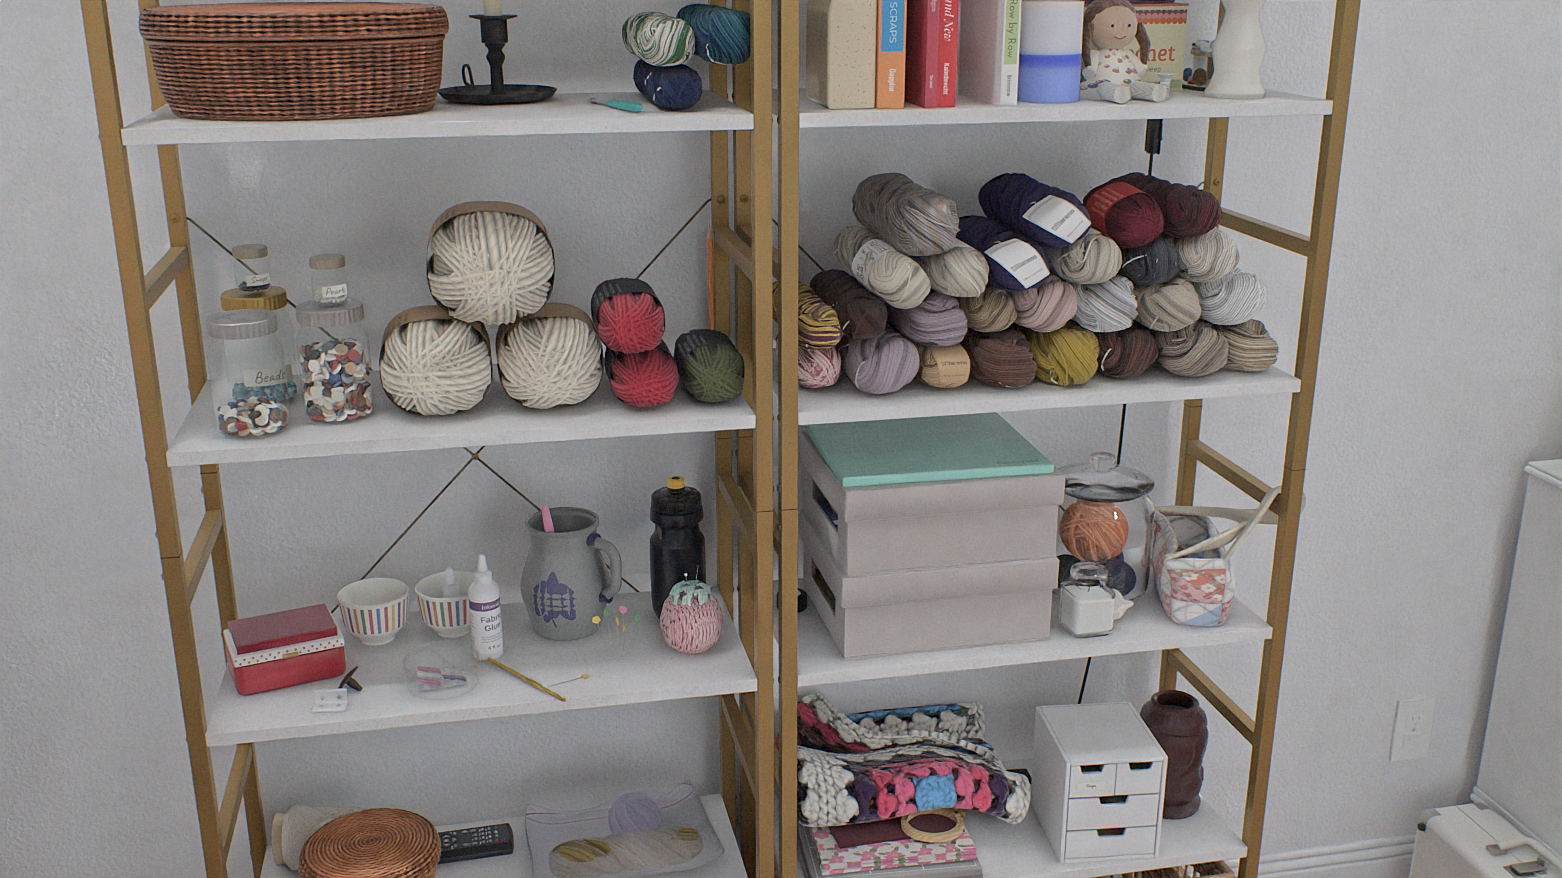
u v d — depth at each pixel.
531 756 2.180
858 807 1.992
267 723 1.721
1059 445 2.203
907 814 2.019
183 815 2.095
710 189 1.975
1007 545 1.871
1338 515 2.345
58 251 1.830
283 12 1.498
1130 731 2.057
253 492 1.973
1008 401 1.777
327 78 1.533
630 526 2.100
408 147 1.878
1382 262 2.221
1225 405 2.240
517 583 2.092
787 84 1.603
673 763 2.234
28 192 1.802
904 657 1.879
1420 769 2.541
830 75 1.635
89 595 1.970
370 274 1.917
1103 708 2.119
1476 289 2.269
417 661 1.869
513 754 2.173
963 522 1.847
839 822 1.998
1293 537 1.921
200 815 1.725
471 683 1.813
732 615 2.099
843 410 1.736
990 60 1.706
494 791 2.186
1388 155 2.168
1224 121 2.023
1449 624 2.458
